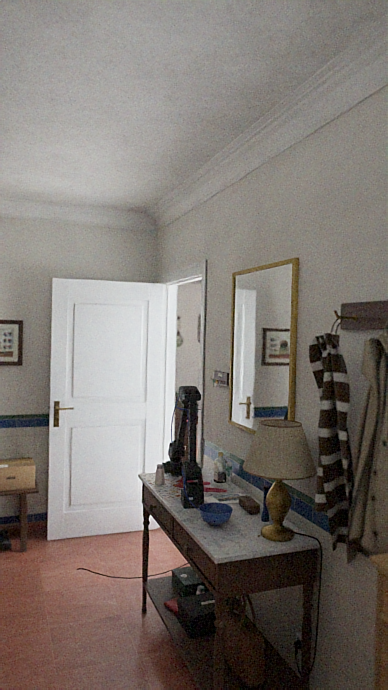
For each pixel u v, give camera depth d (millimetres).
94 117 2329
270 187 2503
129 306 4037
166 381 4185
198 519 2242
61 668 2415
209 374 3203
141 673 2394
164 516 2523
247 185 2743
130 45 1735
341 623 1920
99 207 4027
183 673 2402
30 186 3482
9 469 3664
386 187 1737
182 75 1929
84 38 1700
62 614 2876
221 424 3013
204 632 2410
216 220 3140
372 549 1505
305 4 1496
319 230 2105
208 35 1665
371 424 1542
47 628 2736
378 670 1356
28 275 3996
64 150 2767
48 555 3625
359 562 1830
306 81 1944
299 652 2185
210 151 2728
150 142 2620
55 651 2542
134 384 4065
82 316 3919
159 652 2556
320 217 2100
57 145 2695
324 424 1815
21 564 3475
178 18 1579
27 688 2273
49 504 3869
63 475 3898
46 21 1610
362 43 1677
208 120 2331
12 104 2214
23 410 4007
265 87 2006
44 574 3341
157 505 2639
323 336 1851
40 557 3589
